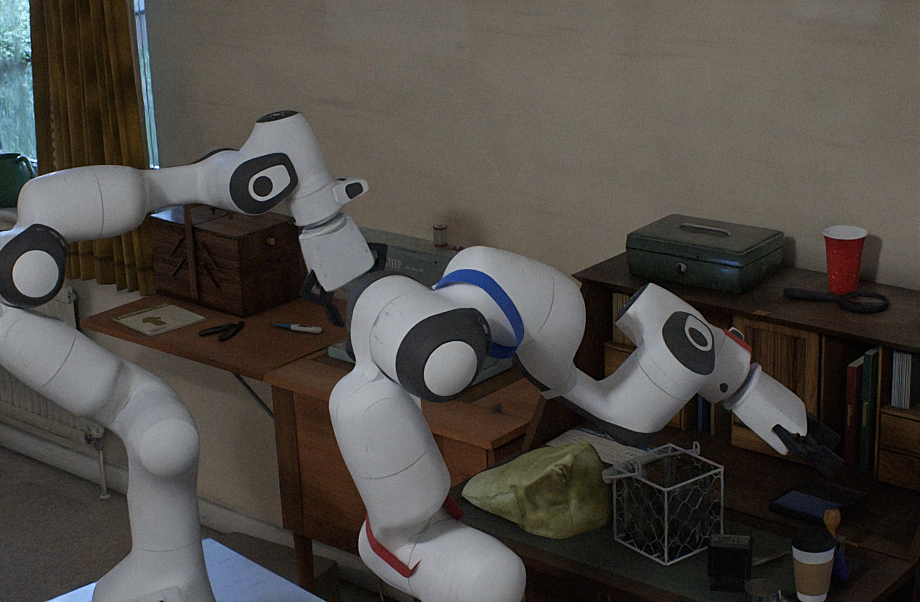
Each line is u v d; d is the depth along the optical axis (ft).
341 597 13.989
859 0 9.848
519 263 6.712
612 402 7.334
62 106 14.058
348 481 11.633
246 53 13.379
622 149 11.252
